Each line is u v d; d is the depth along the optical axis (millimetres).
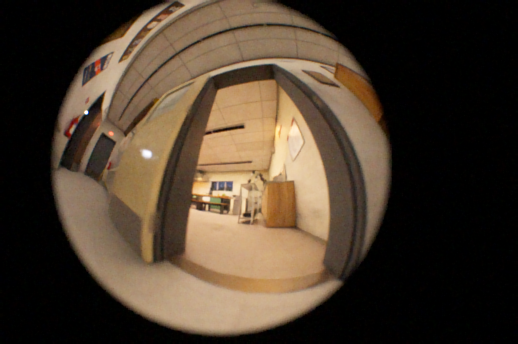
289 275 202
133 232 319
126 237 315
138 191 425
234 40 805
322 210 590
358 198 103
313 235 605
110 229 301
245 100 2154
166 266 277
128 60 611
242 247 686
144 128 796
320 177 710
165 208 449
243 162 5485
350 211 127
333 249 137
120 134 3209
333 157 298
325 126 318
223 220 2175
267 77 982
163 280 169
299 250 427
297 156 1382
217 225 1575
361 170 112
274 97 1875
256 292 150
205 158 5667
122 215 397
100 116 1259
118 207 445
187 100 707
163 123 649
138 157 575
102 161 2391
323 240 399
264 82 1580
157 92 1898
